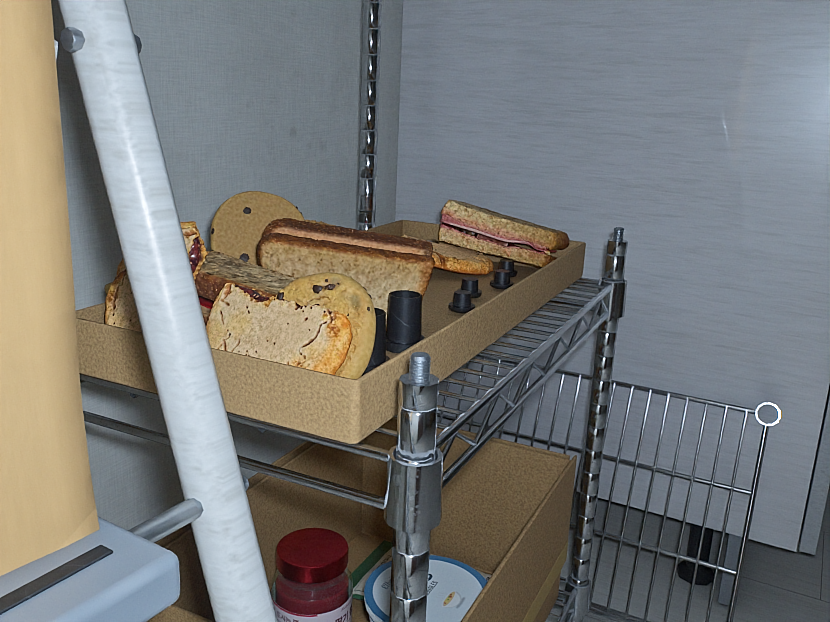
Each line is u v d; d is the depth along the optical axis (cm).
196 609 64.6
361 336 40.7
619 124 91.9
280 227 53.7
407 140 105.2
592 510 80.6
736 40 84.2
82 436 24.1
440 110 102.1
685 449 96.8
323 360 39.7
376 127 82.1
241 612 28.8
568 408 102.9
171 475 77.4
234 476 28.8
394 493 37.0
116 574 22.9
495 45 96.7
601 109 92.5
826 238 84.4
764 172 85.8
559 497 72.4
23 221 21.3
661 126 89.7
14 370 21.9
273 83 81.2
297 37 83.4
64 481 23.8
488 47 97.2
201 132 73.2
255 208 58.5
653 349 95.9
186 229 45.8
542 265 71.9
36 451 22.9
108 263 66.2
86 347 45.1
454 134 101.9
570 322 61.2
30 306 21.9
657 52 88.2
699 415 95.0
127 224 27.2
